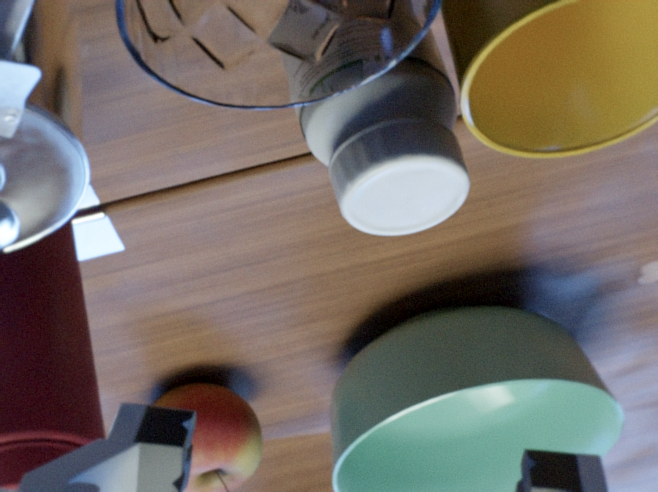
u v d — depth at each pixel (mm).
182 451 262
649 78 449
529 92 464
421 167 439
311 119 461
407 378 641
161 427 267
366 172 437
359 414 651
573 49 471
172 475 264
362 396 655
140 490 266
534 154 449
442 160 438
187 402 681
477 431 758
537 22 480
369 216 456
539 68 470
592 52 467
